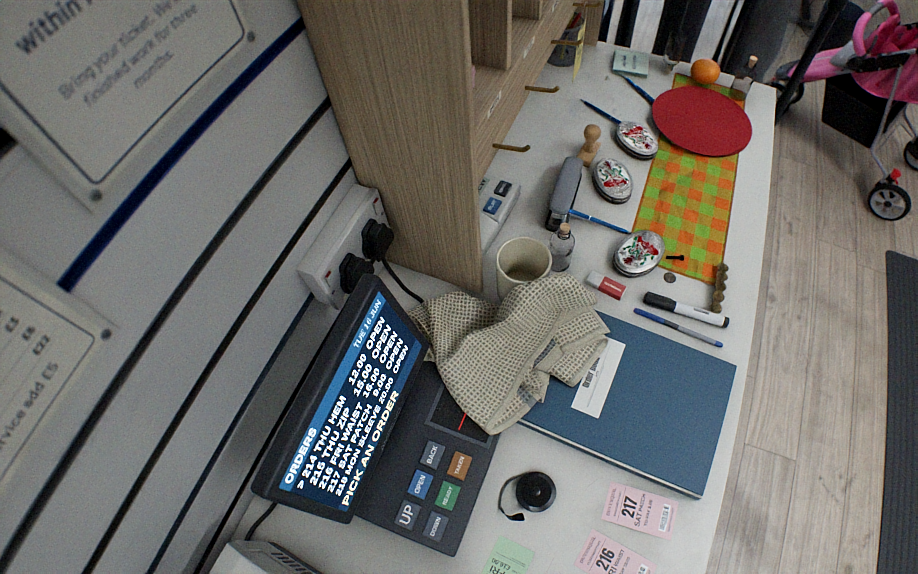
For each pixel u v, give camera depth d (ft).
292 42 1.442
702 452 2.024
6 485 0.939
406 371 2.013
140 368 1.282
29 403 0.957
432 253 2.389
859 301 5.566
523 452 2.138
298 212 1.795
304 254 1.926
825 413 4.914
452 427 2.104
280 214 1.696
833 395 5.007
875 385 5.020
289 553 1.905
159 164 1.195
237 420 1.831
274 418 2.088
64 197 0.929
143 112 1.032
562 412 2.154
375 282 1.731
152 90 1.034
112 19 0.878
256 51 1.318
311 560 1.937
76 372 1.062
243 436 1.892
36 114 0.804
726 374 2.194
